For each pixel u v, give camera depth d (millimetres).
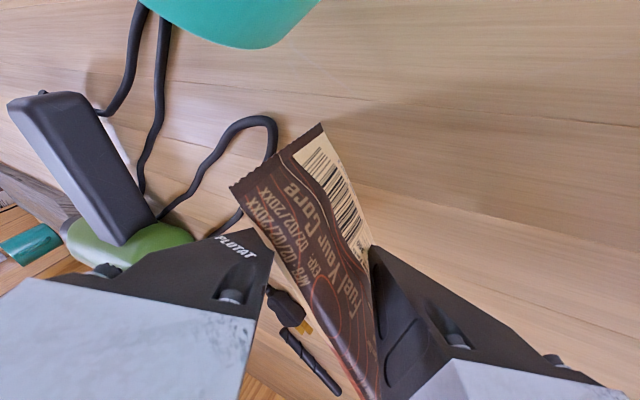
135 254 212
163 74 147
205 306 53
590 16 65
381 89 98
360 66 97
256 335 340
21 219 921
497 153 91
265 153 147
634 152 74
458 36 79
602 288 98
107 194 206
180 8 55
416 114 97
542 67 74
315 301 93
